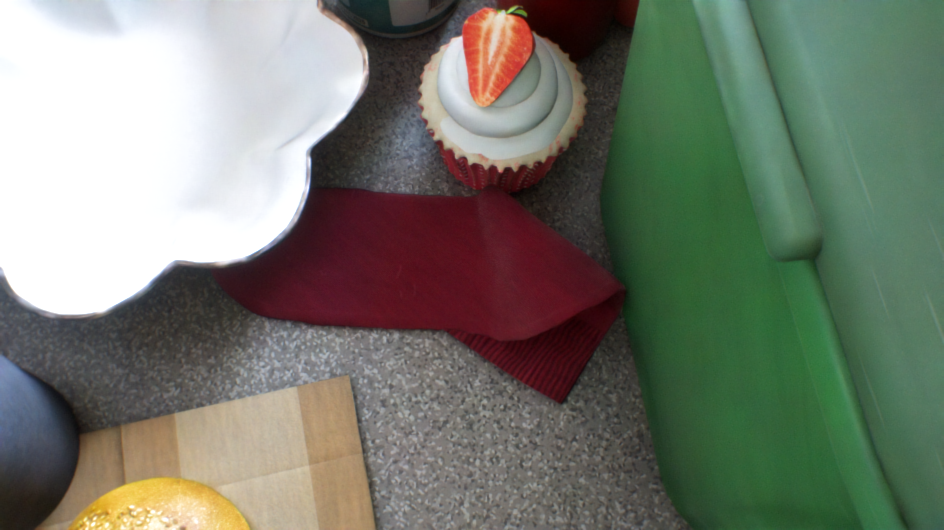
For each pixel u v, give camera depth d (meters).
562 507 0.291
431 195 0.332
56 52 0.335
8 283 0.268
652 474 0.297
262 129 0.325
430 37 0.362
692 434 0.235
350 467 0.290
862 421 0.116
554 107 0.297
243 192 0.312
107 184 0.320
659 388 0.270
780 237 0.117
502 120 0.287
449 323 0.310
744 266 0.169
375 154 0.340
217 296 0.316
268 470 0.289
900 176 0.116
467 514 0.290
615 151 0.281
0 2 0.324
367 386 0.305
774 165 0.120
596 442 0.300
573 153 0.343
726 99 0.127
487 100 0.282
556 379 0.305
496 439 0.299
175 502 0.259
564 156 0.342
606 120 0.349
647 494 0.294
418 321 0.311
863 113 0.119
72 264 0.289
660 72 0.209
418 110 0.348
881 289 0.110
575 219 0.332
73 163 0.323
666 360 0.254
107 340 0.309
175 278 0.318
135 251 0.301
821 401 0.125
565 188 0.337
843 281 0.113
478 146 0.295
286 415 0.296
